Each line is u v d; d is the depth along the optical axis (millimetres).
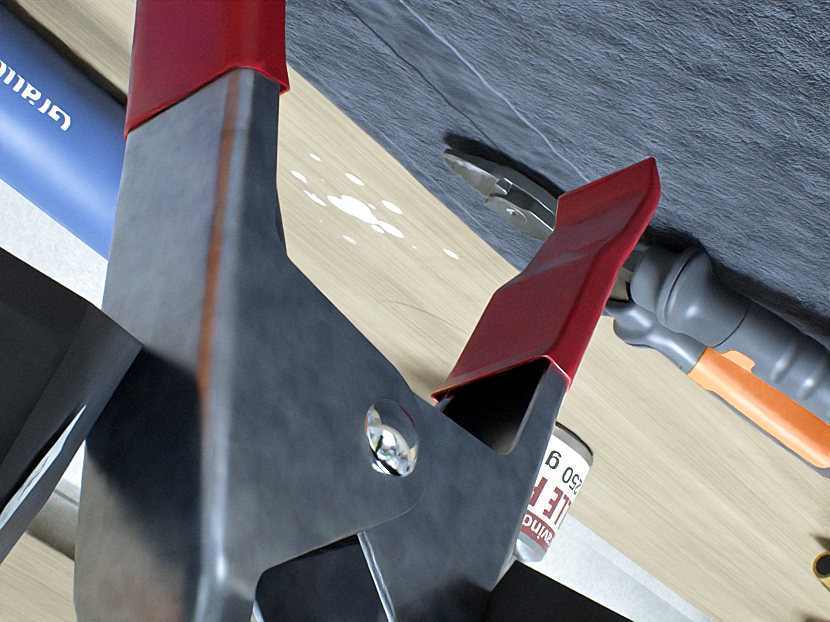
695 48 316
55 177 559
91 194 568
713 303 409
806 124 319
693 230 406
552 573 913
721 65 316
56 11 531
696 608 993
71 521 711
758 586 820
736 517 697
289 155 547
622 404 620
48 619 684
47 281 63
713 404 555
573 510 890
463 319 628
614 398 618
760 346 404
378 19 388
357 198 552
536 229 435
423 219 535
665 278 405
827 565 637
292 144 534
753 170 354
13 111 537
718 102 332
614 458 715
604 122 375
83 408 94
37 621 680
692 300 409
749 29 295
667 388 567
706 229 401
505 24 353
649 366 553
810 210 356
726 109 333
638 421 631
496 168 425
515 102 392
